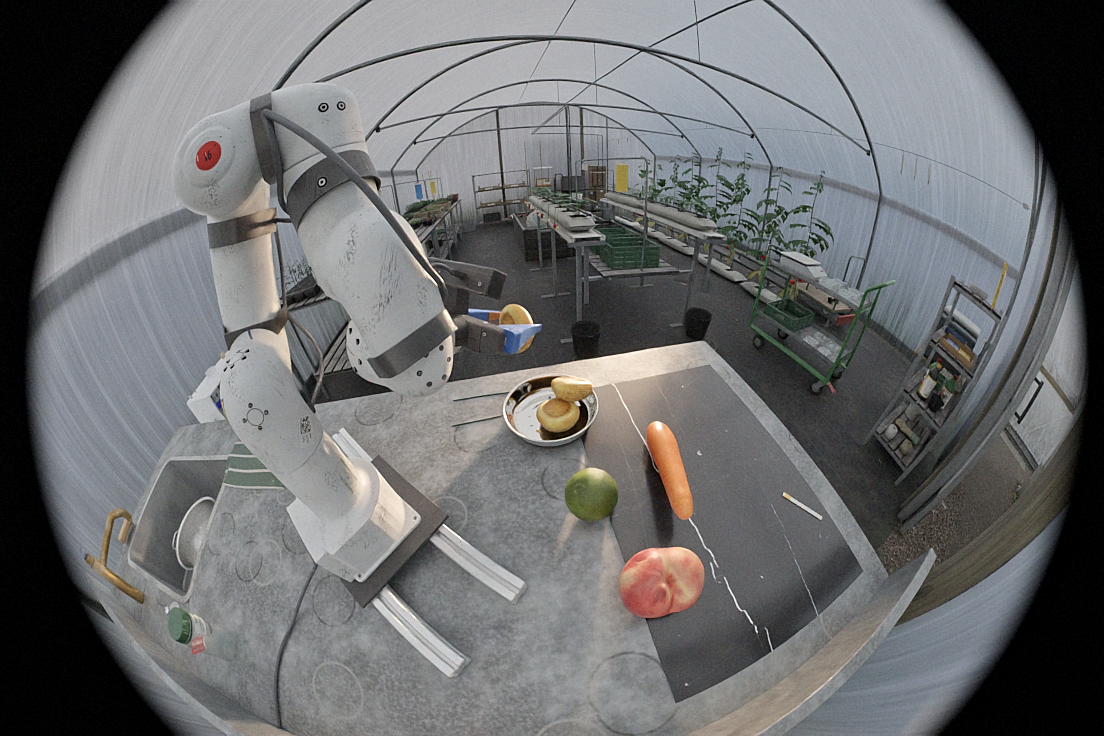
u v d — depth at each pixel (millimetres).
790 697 101
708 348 688
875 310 2301
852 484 1080
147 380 436
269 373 175
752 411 511
